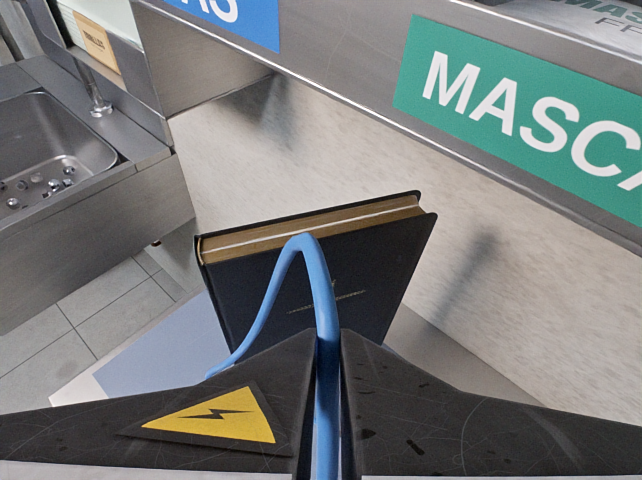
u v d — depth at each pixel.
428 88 0.099
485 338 0.400
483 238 0.325
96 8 0.350
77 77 0.819
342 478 0.062
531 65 0.079
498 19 0.079
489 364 0.421
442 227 0.351
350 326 0.336
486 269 0.343
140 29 0.259
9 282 0.575
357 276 0.268
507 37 0.079
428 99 0.101
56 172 0.850
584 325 0.304
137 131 0.703
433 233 0.363
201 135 0.586
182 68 0.302
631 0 0.175
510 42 0.080
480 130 0.096
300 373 0.058
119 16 0.339
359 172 0.386
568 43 0.073
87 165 0.856
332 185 0.429
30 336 1.298
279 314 0.270
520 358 0.380
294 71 0.130
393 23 0.095
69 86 0.798
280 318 0.275
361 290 0.288
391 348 0.426
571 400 0.364
